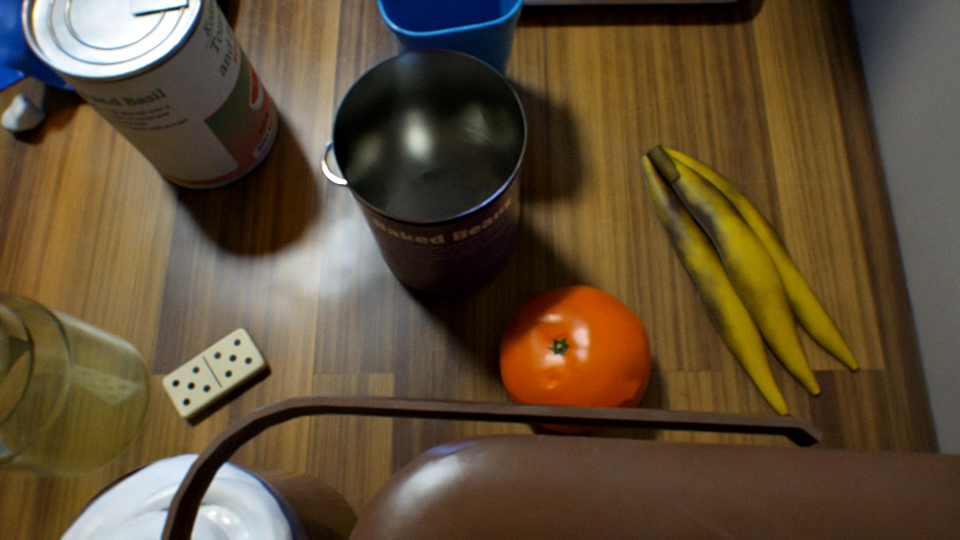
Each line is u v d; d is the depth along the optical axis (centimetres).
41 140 39.2
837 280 35.9
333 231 37.2
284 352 35.2
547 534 12.2
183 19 29.1
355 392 34.5
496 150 33.6
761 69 39.9
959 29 31.7
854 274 36.0
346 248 36.9
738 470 12.5
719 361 34.7
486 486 12.5
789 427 15.1
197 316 35.9
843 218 37.0
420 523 12.3
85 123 39.5
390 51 40.7
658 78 39.8
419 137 34.2
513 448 12.7
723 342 35.0
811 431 15.1
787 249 36.5
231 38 32.6
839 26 40.8
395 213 37.3
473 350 35.1
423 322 35.6
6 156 38.9
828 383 34.3
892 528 12.2
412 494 12.5
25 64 36.7
